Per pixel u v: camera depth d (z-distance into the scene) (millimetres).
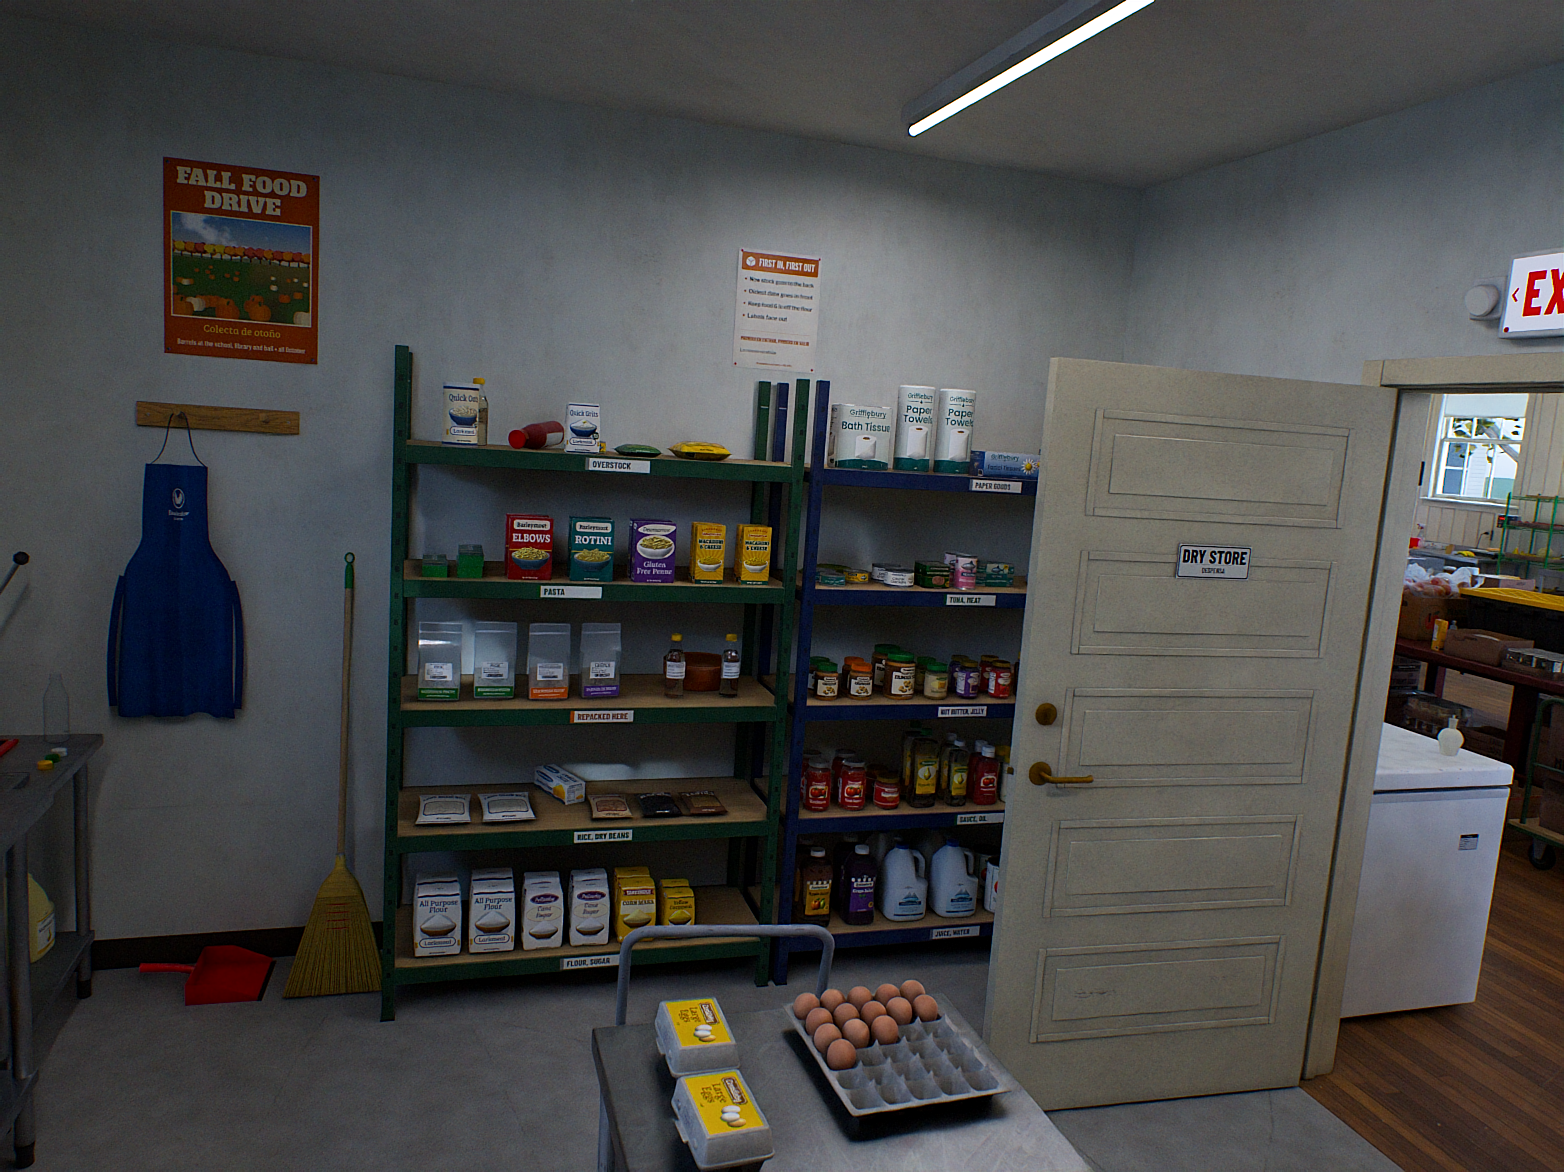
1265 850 3076
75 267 3141
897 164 3810
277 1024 3208
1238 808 3037
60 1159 2594
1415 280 2932
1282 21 2442
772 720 3488
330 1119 2804
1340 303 3175
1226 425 2846
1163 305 3956
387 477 3472
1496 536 12628
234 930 3539
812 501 3416
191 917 3495
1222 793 3017
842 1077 1636
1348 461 2954
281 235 3279
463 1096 2934
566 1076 3054
